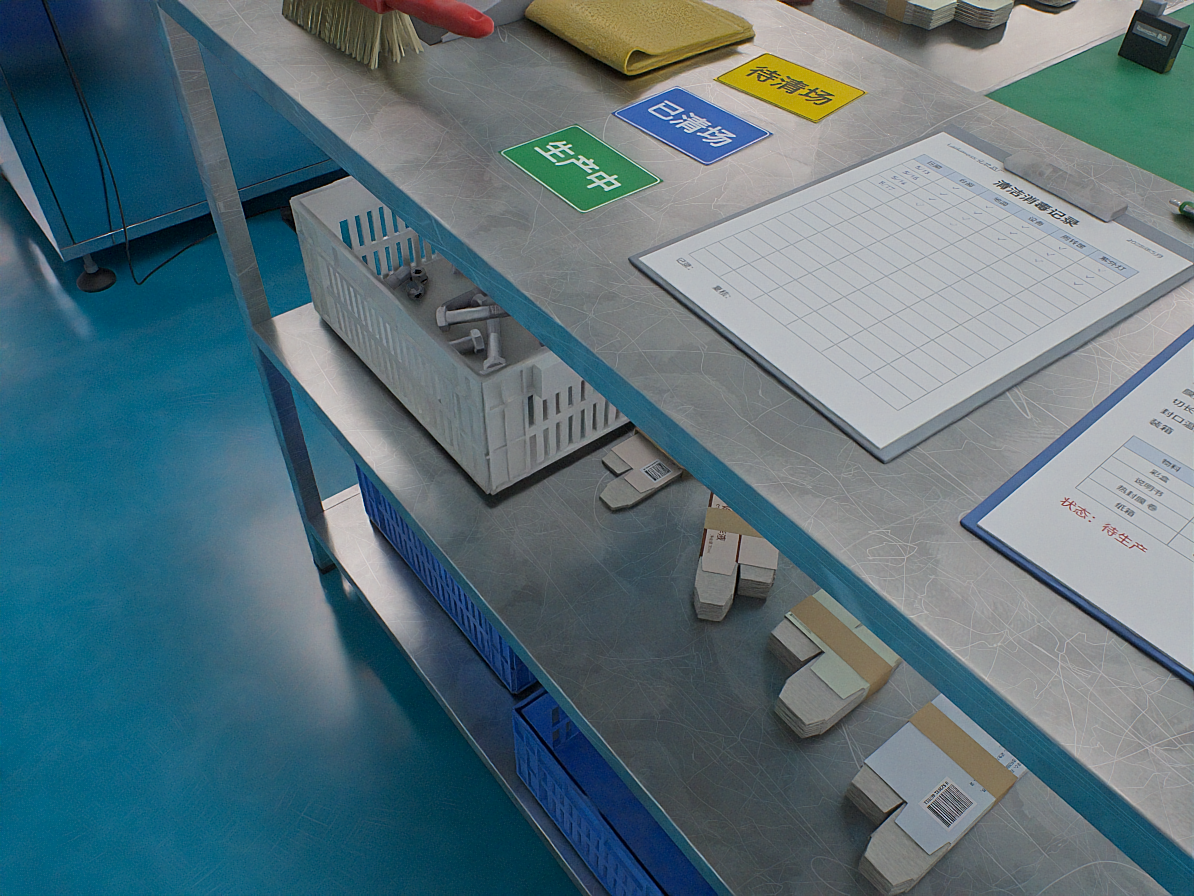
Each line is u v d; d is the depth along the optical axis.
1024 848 0.824
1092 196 0.694
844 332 0.598
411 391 1.141
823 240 0.666
